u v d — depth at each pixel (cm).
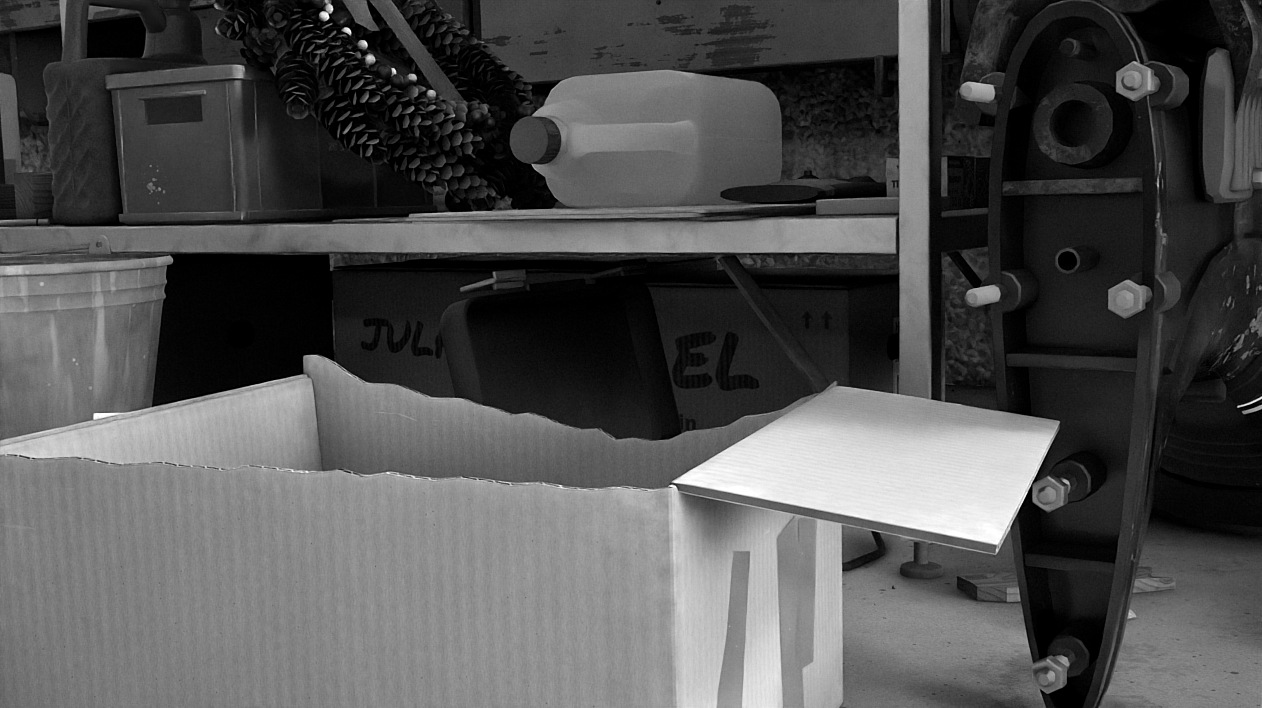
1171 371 81.2
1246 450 113.8
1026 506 82.9
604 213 118.7
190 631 66.3
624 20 205.8
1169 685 89.4
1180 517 125.2
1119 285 73.6
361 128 146.9
